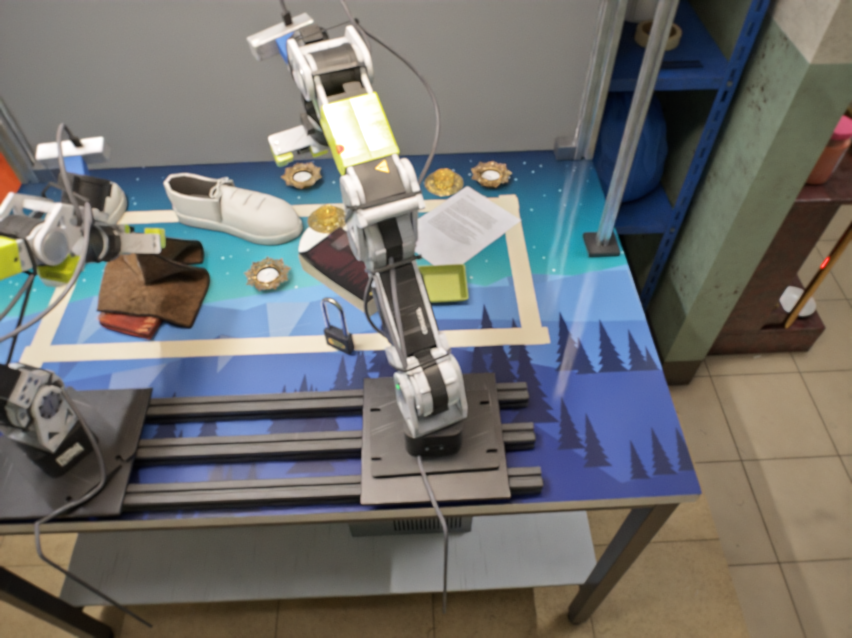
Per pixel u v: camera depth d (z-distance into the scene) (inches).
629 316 42.74
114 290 43.17
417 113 50.97
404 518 36.67
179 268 42.44
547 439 37.04
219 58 46.47
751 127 52.51
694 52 54.38
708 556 65.10
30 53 45.37
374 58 47.06
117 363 40.94
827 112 47.45
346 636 60.91
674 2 32.26
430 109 50.73
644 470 35.71
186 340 42.04
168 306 42.66
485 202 50.19
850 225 64.01
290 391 39.41
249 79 47.93
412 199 27.59
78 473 34.17
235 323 42.89
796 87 45.93
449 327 42.39
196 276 44.88
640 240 80.43
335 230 46.34
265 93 48.94
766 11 49.33
